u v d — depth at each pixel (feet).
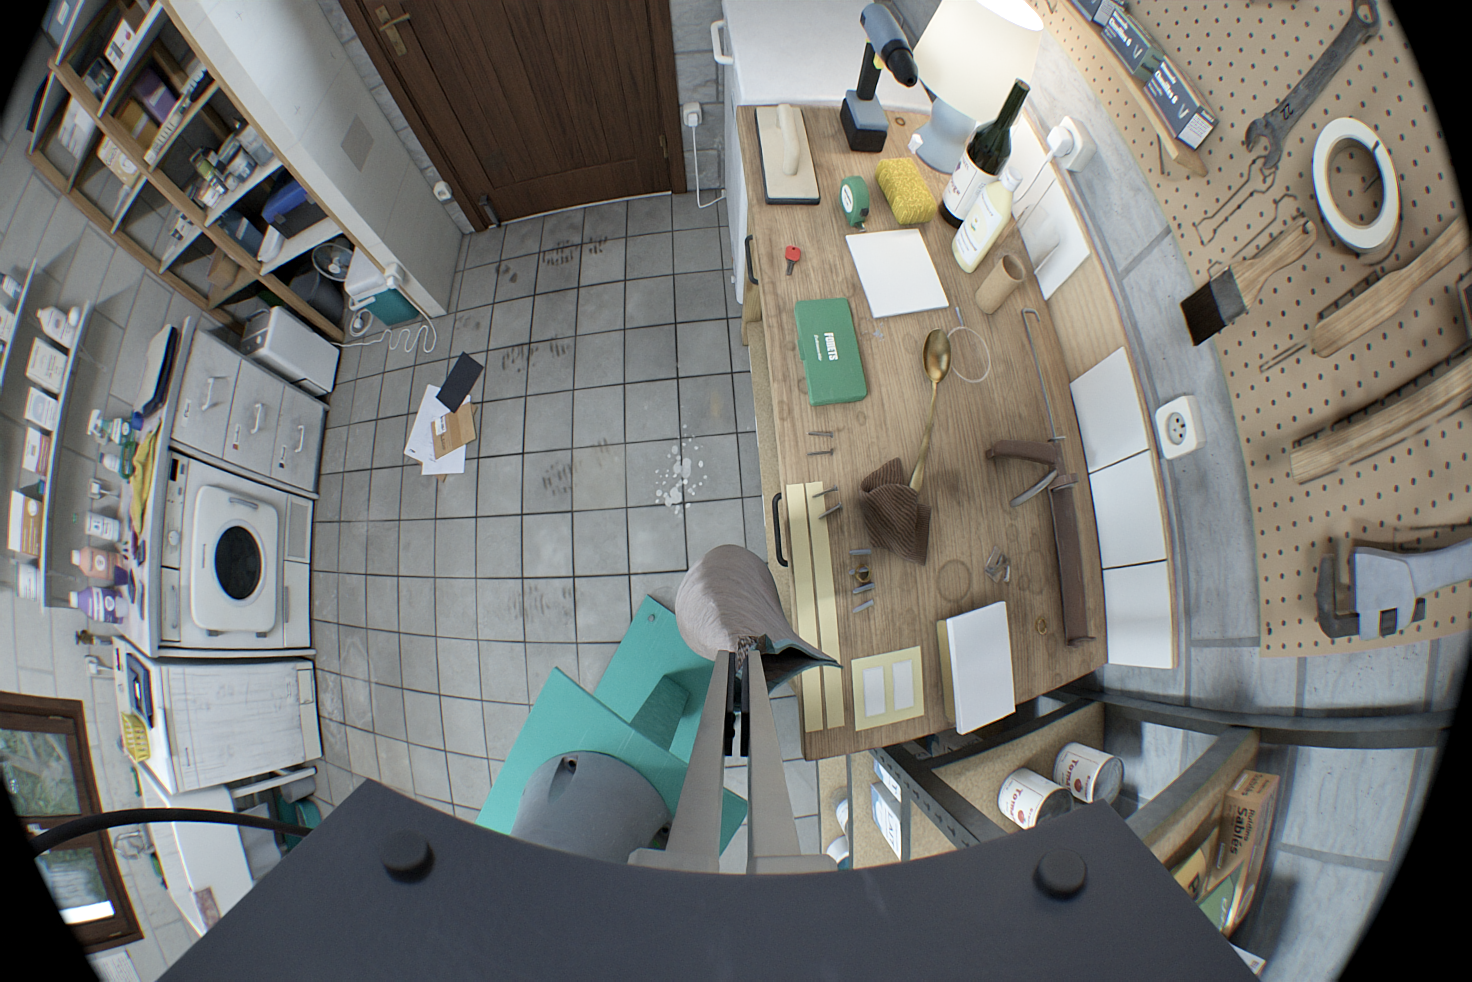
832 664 1.130
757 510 4.851
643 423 5.107
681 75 4.207
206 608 2.555
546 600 4.640
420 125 3.934
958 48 1.621
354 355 5.482
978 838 1.056
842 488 1.978
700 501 4.884
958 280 2.243
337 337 5.411
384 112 3.597
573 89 4.175
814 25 3.036
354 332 5.587
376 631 4.507
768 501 4.345
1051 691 2.224
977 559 1.881
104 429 1.592
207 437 2.834
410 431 5.150
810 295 2.216
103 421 1.564
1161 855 0.597
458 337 5.460
